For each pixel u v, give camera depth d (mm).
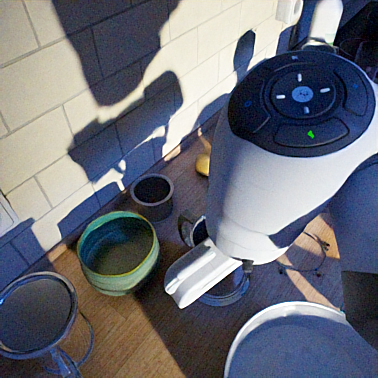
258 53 833
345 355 444
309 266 543
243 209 201
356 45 1047
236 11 664
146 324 485
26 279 404
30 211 475
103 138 524
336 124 151
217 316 491
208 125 781
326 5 823
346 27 1138
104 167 558
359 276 188
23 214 467
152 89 566
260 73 174
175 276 309
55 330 362
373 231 185
